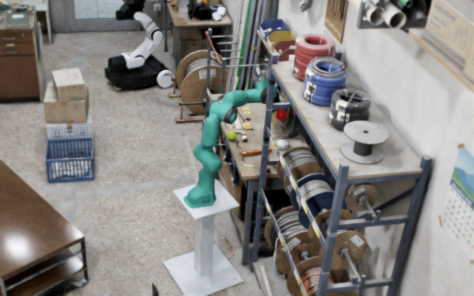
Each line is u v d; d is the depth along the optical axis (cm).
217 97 529.6
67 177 559.3
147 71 714.3
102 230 510.0
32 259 415.4
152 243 500.3
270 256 495.3
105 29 843.3
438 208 298.8
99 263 478.5
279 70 379.8
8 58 640.1
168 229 515.5
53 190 550.3
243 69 560.3
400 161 303.7
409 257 330.7
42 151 599.5
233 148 465.5
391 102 338.1
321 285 327.0
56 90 565.1
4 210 455.4
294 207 396.9
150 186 562.7
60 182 560.4
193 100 660.0
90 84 716.9
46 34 815.9
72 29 833.5
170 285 463.5
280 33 487.2
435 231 303.0
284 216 431.2
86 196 545.7
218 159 411.3
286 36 489.6
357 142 302.9
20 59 643.3
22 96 665.5
